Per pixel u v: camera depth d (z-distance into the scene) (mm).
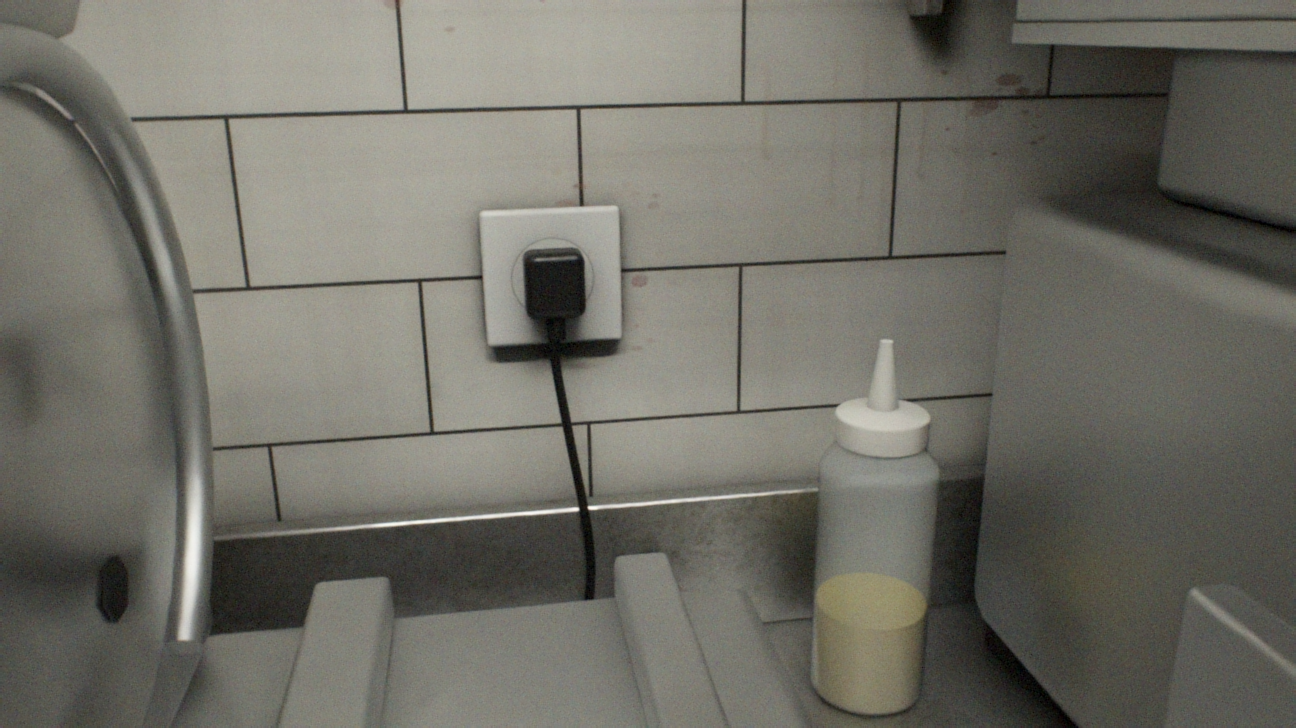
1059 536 564
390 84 593
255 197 600
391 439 657
